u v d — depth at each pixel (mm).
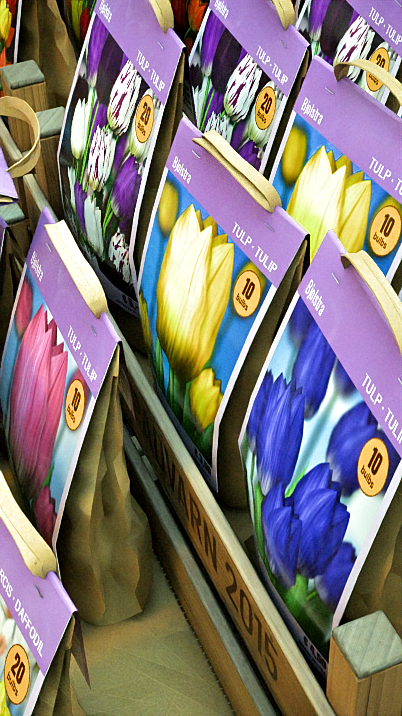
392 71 1147
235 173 928
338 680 857
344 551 853
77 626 780
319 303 888
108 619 1150
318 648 925
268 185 924
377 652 823
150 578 1132
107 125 1155
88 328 967
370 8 1178
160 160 1107
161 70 1069
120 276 1193
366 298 842
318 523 878
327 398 870
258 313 952
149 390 1116
